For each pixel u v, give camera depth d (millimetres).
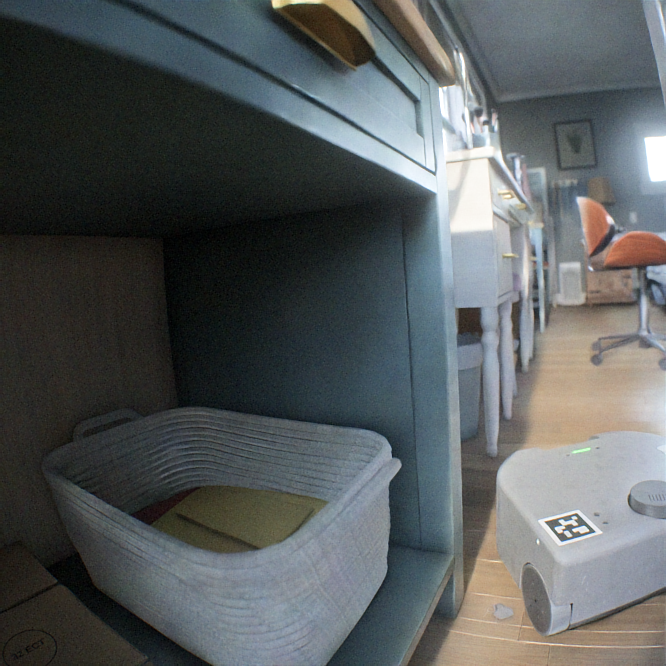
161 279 621
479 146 1130
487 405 994
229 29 161
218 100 166
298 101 213
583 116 4482
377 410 494
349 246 494
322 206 480
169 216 437
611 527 424
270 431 531
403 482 488
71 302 470
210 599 243
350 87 270
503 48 3636
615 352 2009
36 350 415
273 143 236
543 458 639
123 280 553
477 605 498
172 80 139
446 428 463
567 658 373
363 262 489
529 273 1837
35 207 288
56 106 133
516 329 2148
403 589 409
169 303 626
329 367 516
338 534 283
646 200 4293
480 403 1438
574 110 4514
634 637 379
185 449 570
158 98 152
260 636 248
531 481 568
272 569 246
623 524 424
